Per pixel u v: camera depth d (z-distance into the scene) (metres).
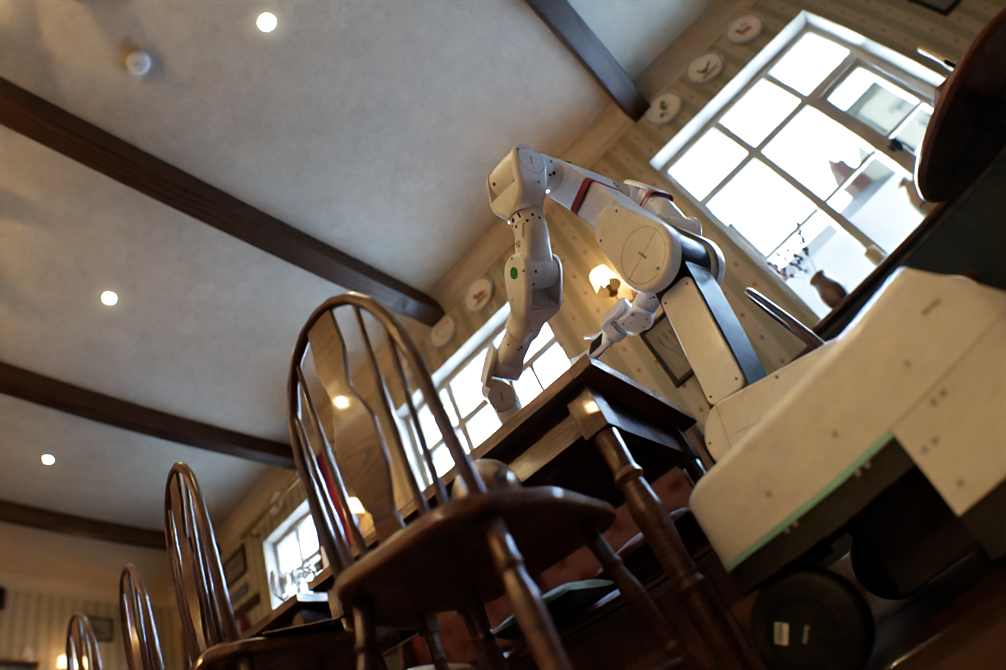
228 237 2.654
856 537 0.863
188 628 0.928
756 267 2.176
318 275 2.879
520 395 2.999
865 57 2.176
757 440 0.681
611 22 2.598
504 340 1.362
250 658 0.768
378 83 2.413
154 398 3.183
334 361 0.864
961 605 0.487
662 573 1.519
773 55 2.544
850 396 0.576
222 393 3.395
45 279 2.317
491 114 2.757
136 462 3.523
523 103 2.777
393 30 2.257
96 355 2.771
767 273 2.239
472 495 0.641
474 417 3.157
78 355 2.713
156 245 2.499
